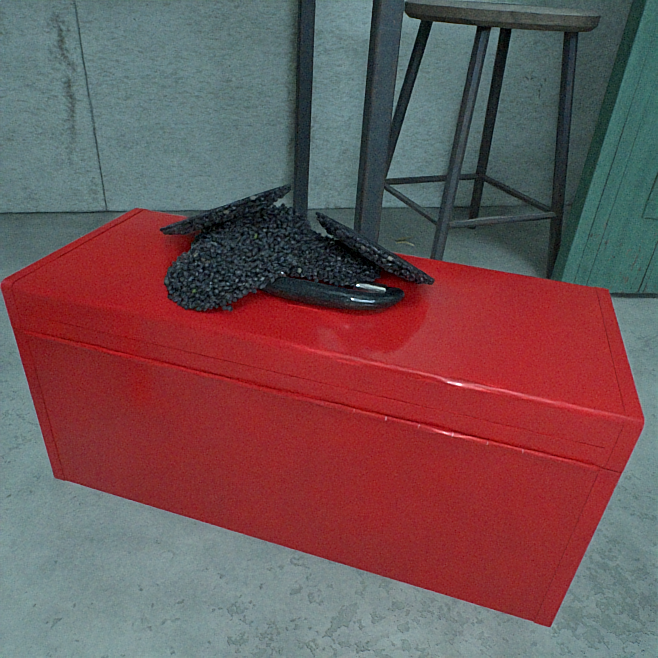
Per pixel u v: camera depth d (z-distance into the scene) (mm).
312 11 1083
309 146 1219
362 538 513
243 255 484
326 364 427
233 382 457
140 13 1094
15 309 496
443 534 480
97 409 533
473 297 513
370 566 530
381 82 659
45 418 562
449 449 431
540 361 429
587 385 406
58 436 572
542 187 1473
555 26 821
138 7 1088
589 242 985
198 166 1269
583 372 420
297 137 1204
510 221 1012
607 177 924
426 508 471
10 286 486
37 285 485
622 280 1034
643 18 802
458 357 427
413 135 1331
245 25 1141
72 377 521
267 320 457
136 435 535
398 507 480
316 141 1292
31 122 1155
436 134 1341
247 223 522
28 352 520
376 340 441
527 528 449
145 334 467
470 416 412
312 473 490
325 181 1347
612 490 407
